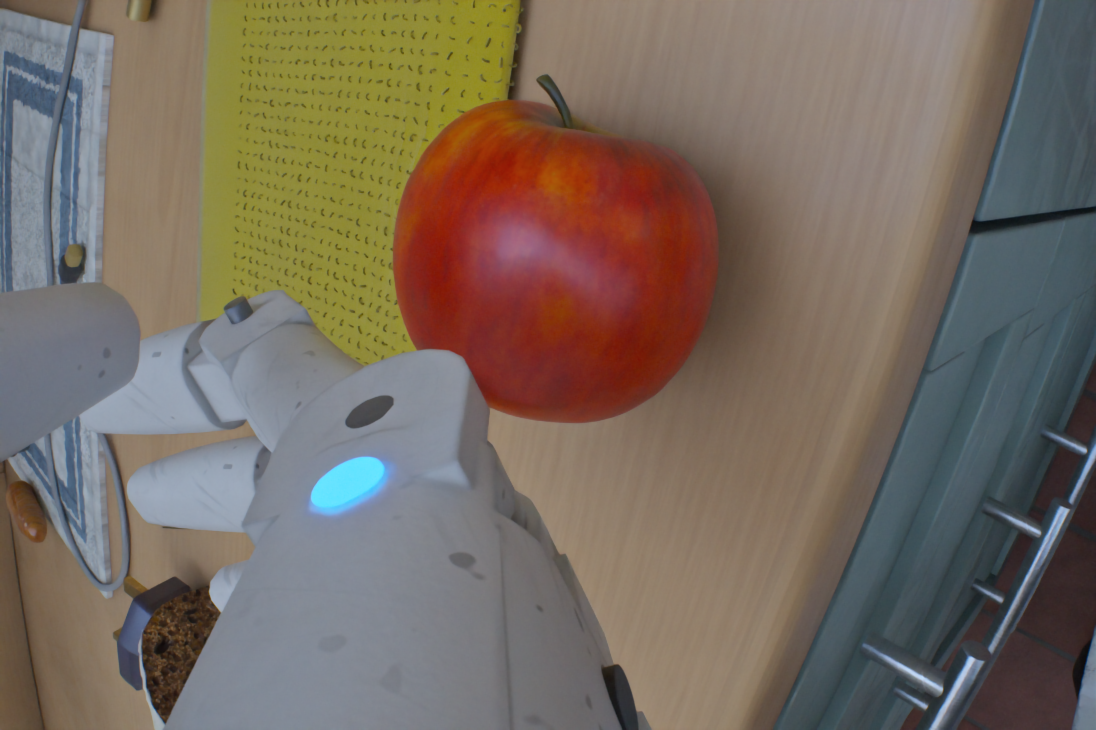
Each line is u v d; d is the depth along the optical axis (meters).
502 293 0.157
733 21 0.184
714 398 0.206
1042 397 0.471
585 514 0.240
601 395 0.169
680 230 0.159
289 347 0.090
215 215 0.318
